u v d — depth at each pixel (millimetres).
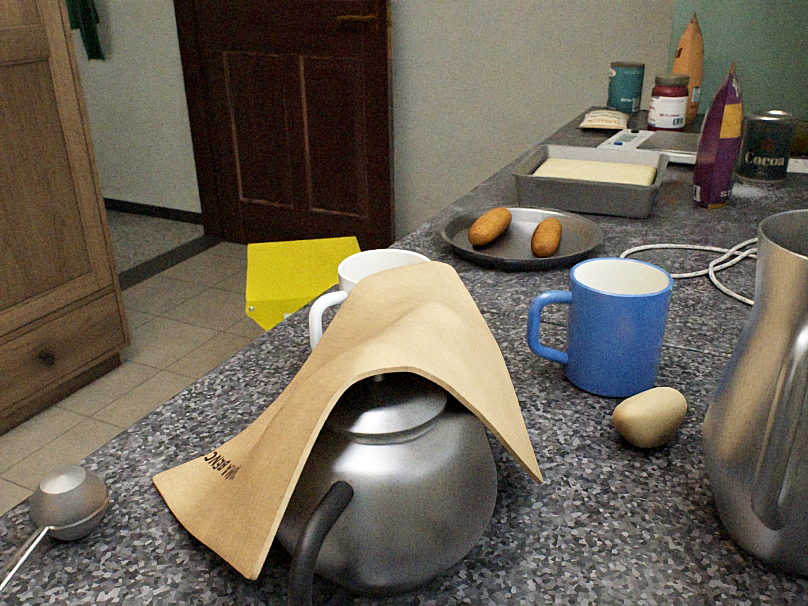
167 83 3445
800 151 1316
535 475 468
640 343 570
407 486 361
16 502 1794
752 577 420
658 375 626
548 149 1193
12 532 461
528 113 2743
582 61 2587
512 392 523
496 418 441
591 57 2568
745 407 401
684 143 1303
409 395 385
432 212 3084
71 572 430
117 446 543
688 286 795
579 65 2596
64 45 1956
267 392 609
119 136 3712
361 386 390
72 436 2044
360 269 642
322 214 3134
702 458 521
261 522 348
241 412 582
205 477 495
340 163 3001
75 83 2005
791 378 323
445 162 2970
